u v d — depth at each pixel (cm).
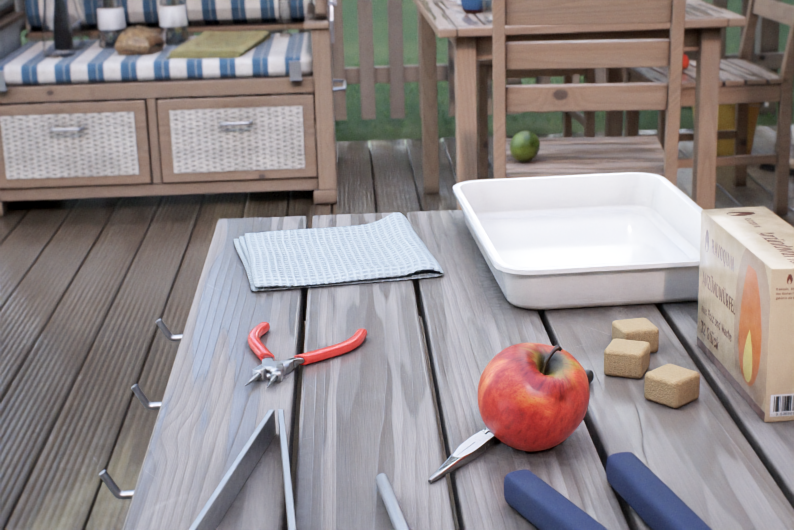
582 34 373.3
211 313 117.0
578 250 130.4
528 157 341.0
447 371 102.9
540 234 135.9
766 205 471.7
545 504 77.7
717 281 100.9
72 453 295.7
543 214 142.3
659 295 115.3
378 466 87.7
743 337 95.8
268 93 478.2
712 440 90.0
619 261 126.7
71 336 366.1
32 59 489.0
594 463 87.3
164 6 509.9
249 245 133.1
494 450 89.5
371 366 104.3
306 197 499.5
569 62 317.3
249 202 494.9
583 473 86.0
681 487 83.8
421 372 102.8
